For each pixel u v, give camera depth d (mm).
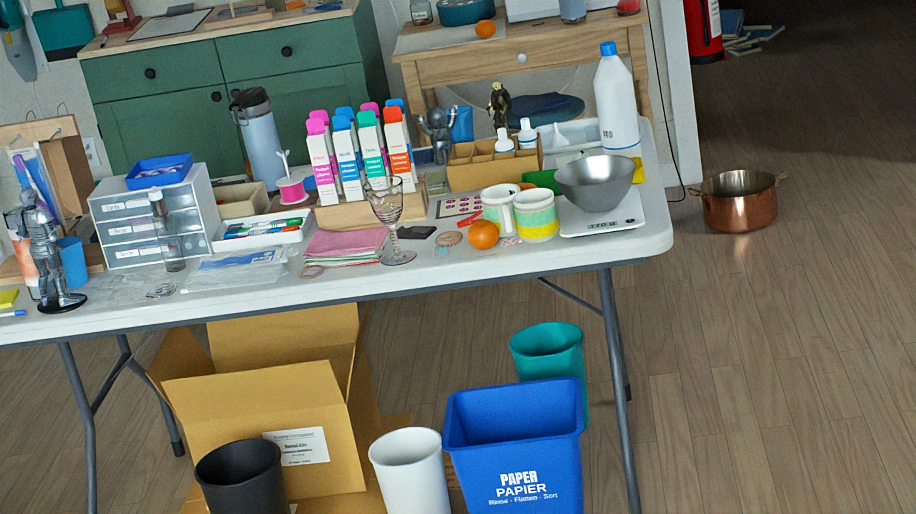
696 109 5610
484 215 2799
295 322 3598
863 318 3764
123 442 3872
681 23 4641
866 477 3092
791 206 4544
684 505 3118
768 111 5433
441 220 2944
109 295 2888
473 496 3057
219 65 4378
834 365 3563
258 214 3149
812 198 4574
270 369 3197
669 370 3693
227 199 3247
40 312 2872
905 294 3847
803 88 5612
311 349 3597
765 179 4531
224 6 4657
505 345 3997
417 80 4330
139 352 4408
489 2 4488
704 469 3235
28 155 3000
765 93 5639
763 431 3339
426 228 2892
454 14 4469
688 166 4849
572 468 3008
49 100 4908
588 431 3483
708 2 5024
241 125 3199
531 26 4320
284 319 3601
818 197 4572
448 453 3327
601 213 2772
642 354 3801
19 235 2820
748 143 5149
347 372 3619
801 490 3091
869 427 3273
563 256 2694
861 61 5796
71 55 4775
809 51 6052
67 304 2857
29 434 4020
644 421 3478
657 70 4531
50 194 3041
